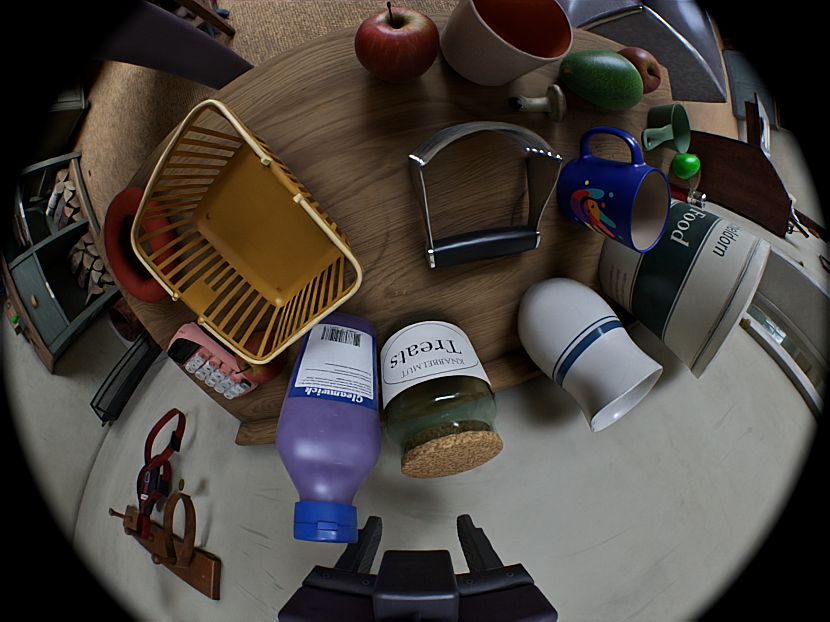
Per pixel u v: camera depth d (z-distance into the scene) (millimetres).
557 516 163
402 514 218
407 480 255
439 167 179
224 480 279
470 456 163
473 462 176
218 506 230
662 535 75
